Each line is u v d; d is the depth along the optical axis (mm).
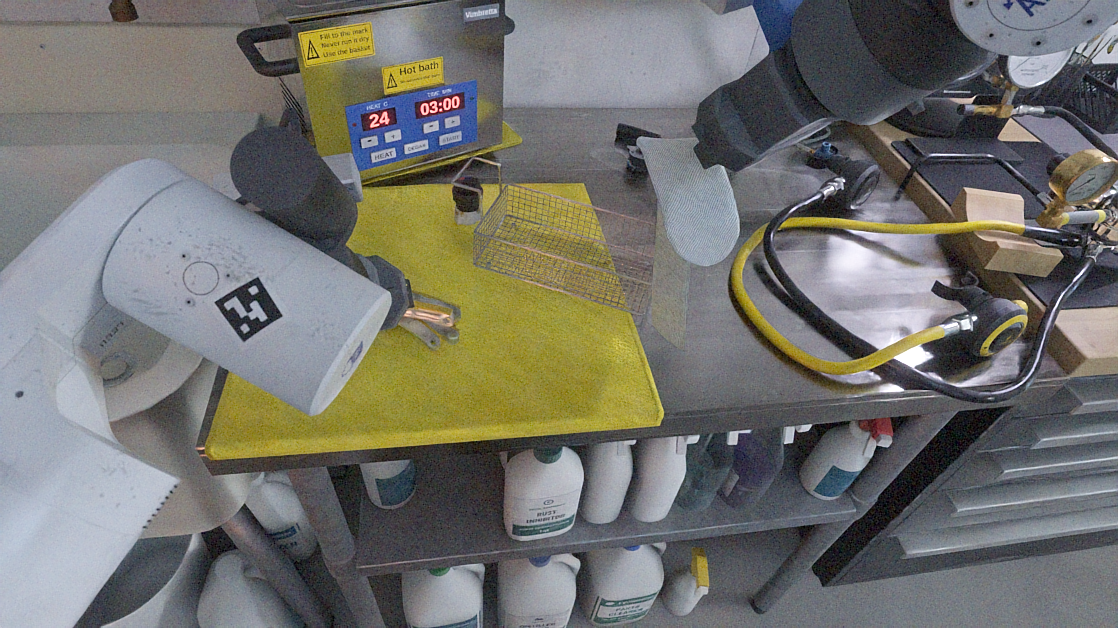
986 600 1427
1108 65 1152
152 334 1063
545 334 678
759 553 1464
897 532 1112
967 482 991
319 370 247
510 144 943
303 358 246
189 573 1138
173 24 875
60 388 243
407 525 897
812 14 347
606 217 839
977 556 1301
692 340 693
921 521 1090
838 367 658
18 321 214
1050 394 722
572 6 951
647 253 793
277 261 252
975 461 935
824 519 978
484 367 639
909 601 1412
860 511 995
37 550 199
